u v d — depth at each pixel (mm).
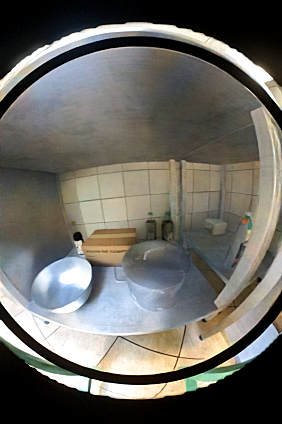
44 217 454
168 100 128
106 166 655
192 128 226
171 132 264
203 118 168
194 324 267
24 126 97
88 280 392
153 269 264
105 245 486
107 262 510
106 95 109
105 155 448
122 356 156
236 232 308
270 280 63
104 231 662
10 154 151
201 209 800
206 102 112
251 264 141
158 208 766
